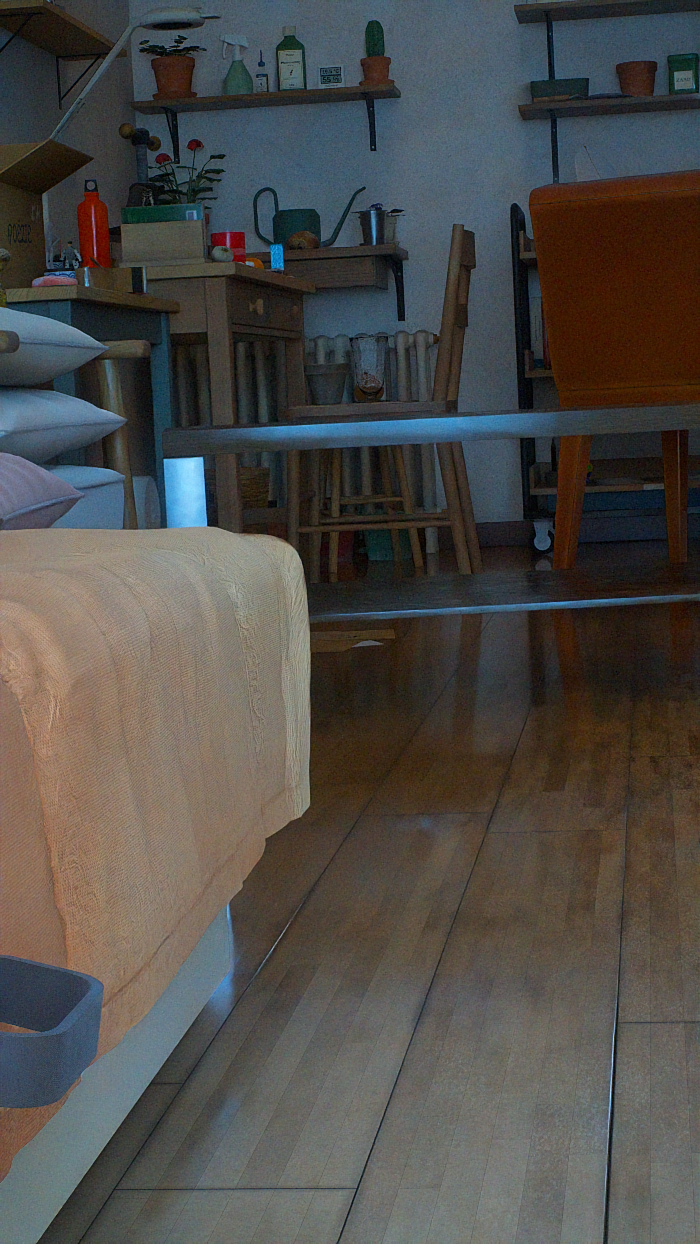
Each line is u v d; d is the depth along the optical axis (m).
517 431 3.393
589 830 2.513
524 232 6.822
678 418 3.408
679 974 1.890
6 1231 1.172
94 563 1.367
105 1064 1.388
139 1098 1.628
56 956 1.083
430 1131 1.524
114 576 1.315
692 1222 1.336
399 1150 1.489
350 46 6.888
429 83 6.870
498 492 6.973
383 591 3.754
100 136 6.531
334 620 3.405
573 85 6.674
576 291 4.960
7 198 4.245
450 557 6.638
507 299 6.908
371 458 6.890
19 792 1.035
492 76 6.844
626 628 4.520
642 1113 1.538
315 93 6.727
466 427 3.388
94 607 1.228
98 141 6.504
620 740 3.127
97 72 5.648
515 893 2.222
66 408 2.988
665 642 4.249
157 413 4.928
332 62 6.899
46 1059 0.819
